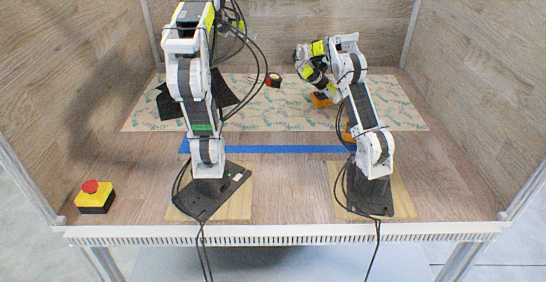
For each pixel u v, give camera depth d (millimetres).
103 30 1056
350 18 1430
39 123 767
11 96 686
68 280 1439
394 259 1298
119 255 1545
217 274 1235
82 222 809
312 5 1392
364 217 827
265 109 1247
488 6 934
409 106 1284
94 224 805
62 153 851
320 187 922
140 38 1348
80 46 930
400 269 1263
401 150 1062
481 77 968
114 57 1129
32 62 745
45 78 788
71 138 889
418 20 1398
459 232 807
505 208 865
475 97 998
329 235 797
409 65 1497
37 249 1561
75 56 907
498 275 1492
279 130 1136
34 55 752
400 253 1321
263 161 1008
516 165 825
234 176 924
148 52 1434
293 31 1462
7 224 1675
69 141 880
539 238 1659
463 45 1061
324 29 1459
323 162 1009
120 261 1520
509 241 1642
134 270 1241
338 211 841
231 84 1405
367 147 804
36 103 758
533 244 1630
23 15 719
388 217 828
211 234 792
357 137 841
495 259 1559
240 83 1413
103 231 792
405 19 1438
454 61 1116
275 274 1240
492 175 918
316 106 1271
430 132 1146
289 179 946
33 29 749
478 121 983
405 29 1467
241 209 841
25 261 1509
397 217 829
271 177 952
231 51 1514
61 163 847
